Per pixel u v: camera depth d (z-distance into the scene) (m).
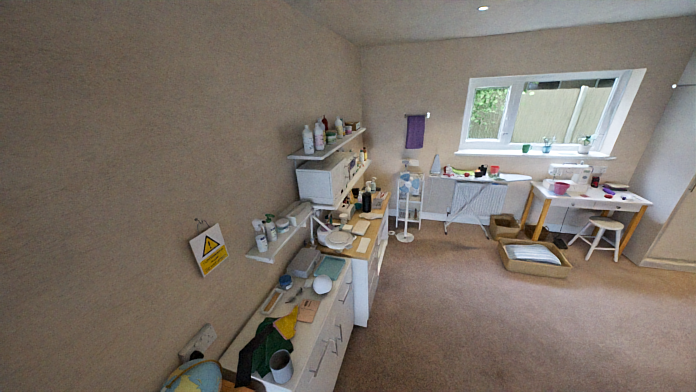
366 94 3.308
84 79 0.628
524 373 1.735
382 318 2.204
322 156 1.549
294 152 1.681
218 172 1.071
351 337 2.047
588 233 3.242
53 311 0.608
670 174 2.411
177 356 0.951
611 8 1.879
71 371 0.650
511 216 3.339
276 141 1.478
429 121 3.227
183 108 0.892
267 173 1.417
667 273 2.557
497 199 3.318
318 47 1.927
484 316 2.177
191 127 0.929
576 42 2.500
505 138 3.245
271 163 1.447
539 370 1.749
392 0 1.493
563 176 3.054
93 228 0.670
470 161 3.295
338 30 2.157
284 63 1.492
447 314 2.213
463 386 1.676
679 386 1.621
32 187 0.558
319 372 1.318
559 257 2.700
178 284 0.930
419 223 3.495
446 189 3.557
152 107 0.790
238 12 1.106
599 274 2.586
